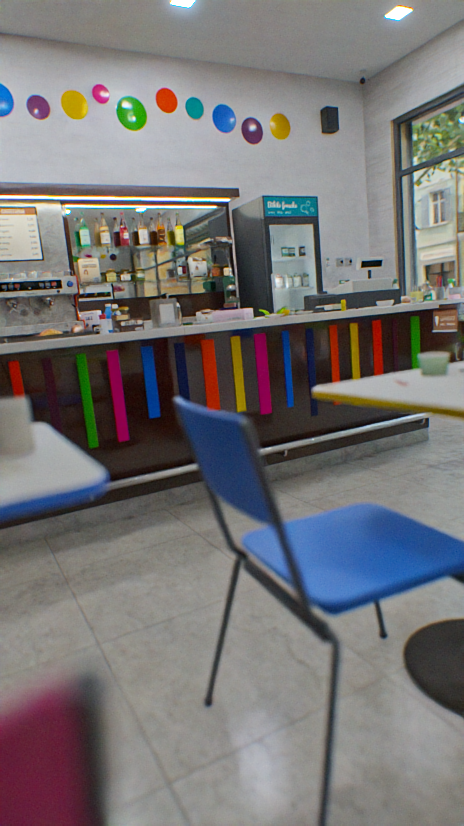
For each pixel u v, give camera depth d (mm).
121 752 1227
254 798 1078
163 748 1227
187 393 2813
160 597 1907
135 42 4494
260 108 5238
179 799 1092
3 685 1503
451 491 2676
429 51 4953
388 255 5809
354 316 3131
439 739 1179
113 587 2013
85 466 802
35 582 2114
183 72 4852
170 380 2767
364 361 3339
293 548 1147
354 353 3288
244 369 2958
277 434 3108
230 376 2923
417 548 1093
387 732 1212
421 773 1099
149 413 2730
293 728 1250
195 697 1383
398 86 5325
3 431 900
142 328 2655
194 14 4165
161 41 4517
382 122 5579
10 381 2418
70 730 248
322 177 5654
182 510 2768
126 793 1118
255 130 5235
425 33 4805
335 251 5841
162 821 1047
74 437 2578
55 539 2538
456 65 4738
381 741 1189
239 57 4924
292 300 5533
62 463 834
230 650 1565
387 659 1460
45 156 4414
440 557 1046
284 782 1108
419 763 1123
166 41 4524
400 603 1725
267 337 3001
